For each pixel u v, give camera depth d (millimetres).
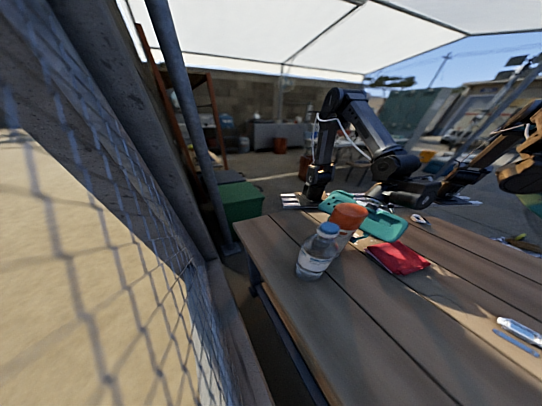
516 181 291
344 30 2826
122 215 582
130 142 403
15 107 331
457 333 289
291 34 2842
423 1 2142
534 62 3859
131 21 2360
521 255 450
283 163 3773
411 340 279
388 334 289
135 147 458
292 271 397
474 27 2836
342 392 227
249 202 1190
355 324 300
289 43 3113
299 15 2398
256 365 590
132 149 400
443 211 2007
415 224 570
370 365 251
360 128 378
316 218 595
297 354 682
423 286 367
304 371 638
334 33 2895
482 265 419
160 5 429
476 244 486
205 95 3823
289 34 2831
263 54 3443
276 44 3102
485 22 2536
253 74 3892
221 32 2616
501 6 1962
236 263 1291
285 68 4037
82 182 466
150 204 524
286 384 721
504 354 266
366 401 220
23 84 316
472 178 601
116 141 377
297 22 2542
